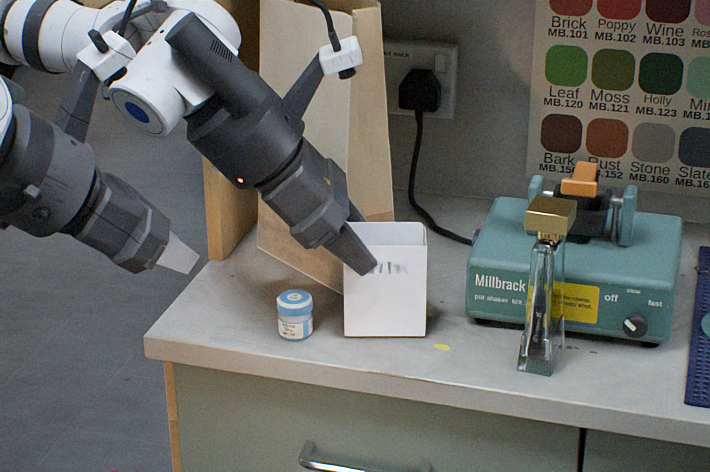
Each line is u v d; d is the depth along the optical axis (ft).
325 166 3.885
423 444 3.972
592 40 4.567
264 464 4.198
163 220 3.385
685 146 4.636
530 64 4.703
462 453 3.943
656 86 4.571
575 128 4.730
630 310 3.868
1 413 8.844
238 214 4.582
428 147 4.971
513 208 4.295
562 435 3.806
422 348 3.944
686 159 4.656
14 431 8.644
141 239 3.328
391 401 3.936
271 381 4.040
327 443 4.082
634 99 4.616
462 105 4.853
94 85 3.243
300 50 4.071
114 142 13.496
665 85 4.560
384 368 3.839
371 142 4.168
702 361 3.845
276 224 4.463
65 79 15.396
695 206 4.754
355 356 3.903
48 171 3.158
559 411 3.695
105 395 9.043
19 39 3.904
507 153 4.884
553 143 4.782
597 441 3.778
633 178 4.748
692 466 3.719
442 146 4.952
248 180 3.691
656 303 3.832
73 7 3.855
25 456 8.382
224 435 4.195
